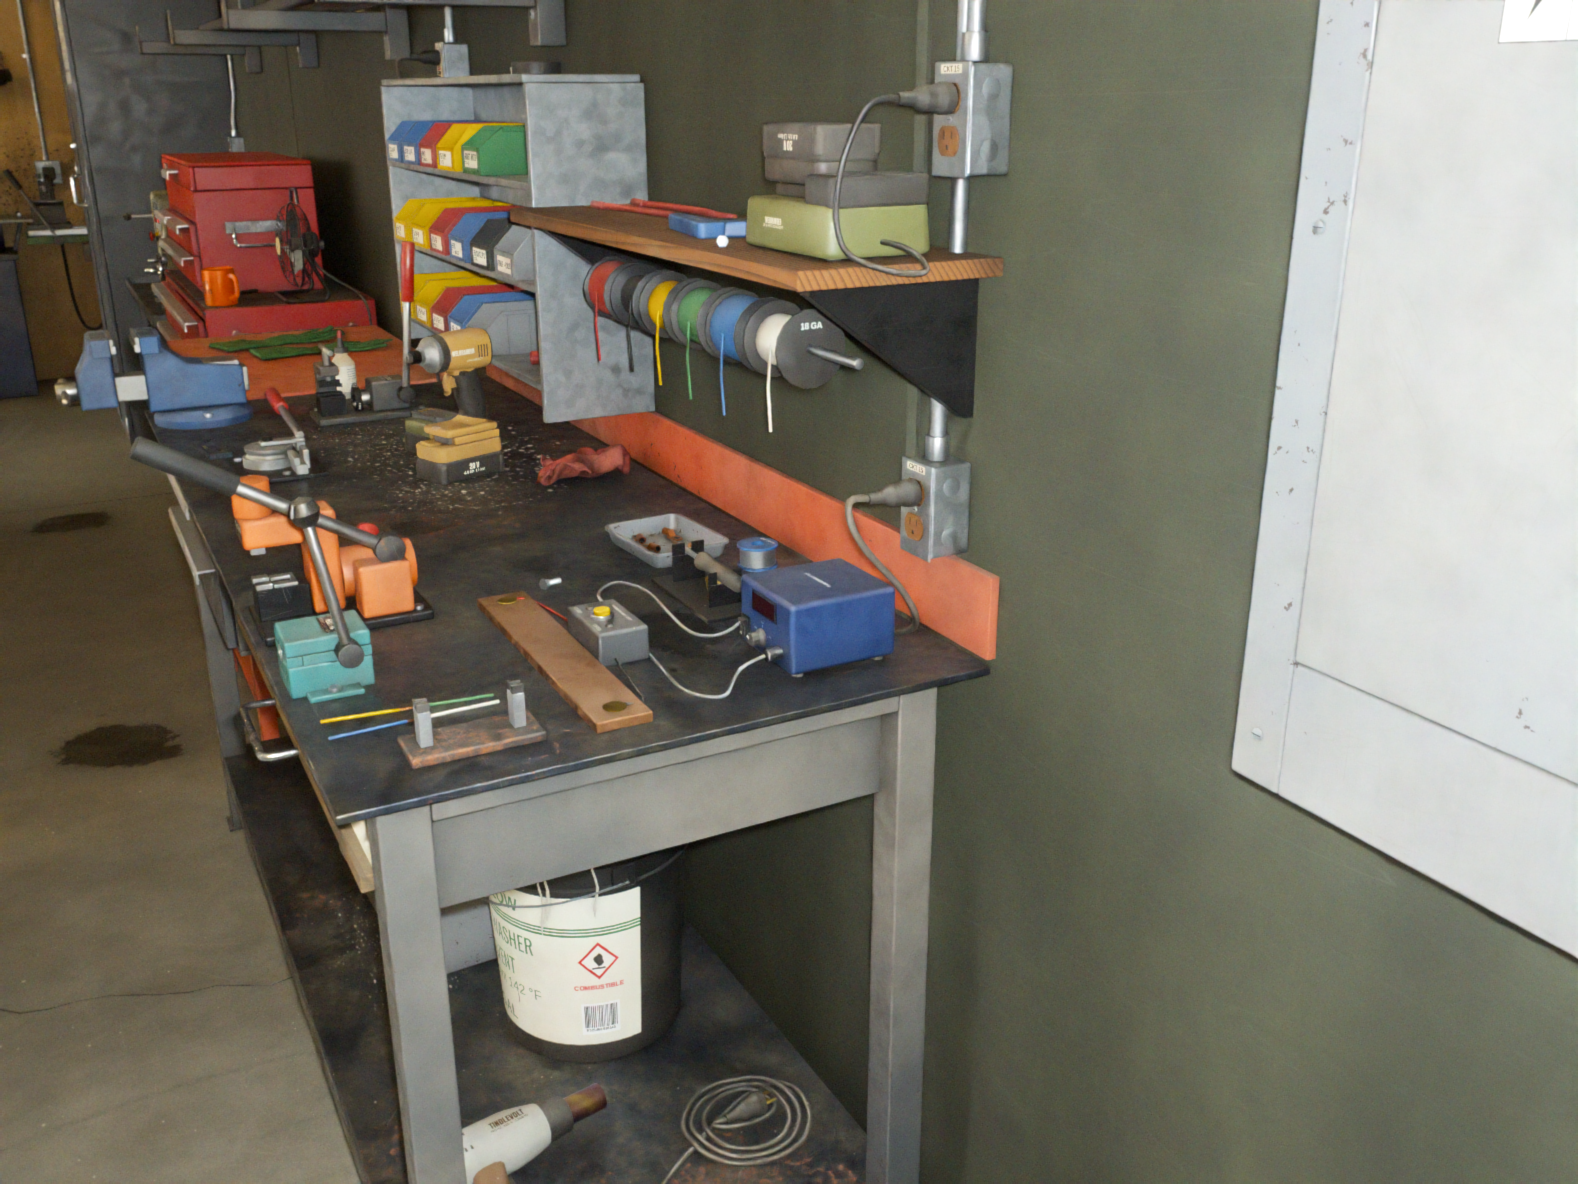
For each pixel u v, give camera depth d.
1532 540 0.816
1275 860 1.182
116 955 2.534
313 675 1.420
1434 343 0.853
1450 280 0.836
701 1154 1.820
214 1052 2.277
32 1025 2.344
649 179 2.115
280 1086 2.198
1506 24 0.780
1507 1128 1.018
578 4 2.255
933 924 1.713
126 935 2.594
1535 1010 0.982
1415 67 0.835
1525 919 0.863
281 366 3.163
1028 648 1.447
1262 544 1.005
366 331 3.627
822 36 1.613
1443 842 0.908
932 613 1.579
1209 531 1.189
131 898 2.714
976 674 1.489
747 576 1.520
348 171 3.990
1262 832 1.190
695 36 1.901
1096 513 1.317
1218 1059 1.287
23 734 3.411
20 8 7.106
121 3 5.425
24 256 7.455
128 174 5.607
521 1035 2.020
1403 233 0.860
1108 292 1.253
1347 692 0.958
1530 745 0.839
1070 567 1.364
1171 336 1.192
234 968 2.495
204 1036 2.315
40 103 7.288
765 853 2.134
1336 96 0.889
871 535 1.672
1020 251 1.355
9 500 5.382
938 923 1.702
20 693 3.645
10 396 7.194
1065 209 1.287
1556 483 0.798
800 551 1.843
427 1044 1.344
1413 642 0.901
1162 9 1.142
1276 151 1.062
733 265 1.386
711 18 1.851
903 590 1.500
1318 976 1.160
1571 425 0.784
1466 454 0.846
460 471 2.211
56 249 7.516
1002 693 1.502
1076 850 1.429
